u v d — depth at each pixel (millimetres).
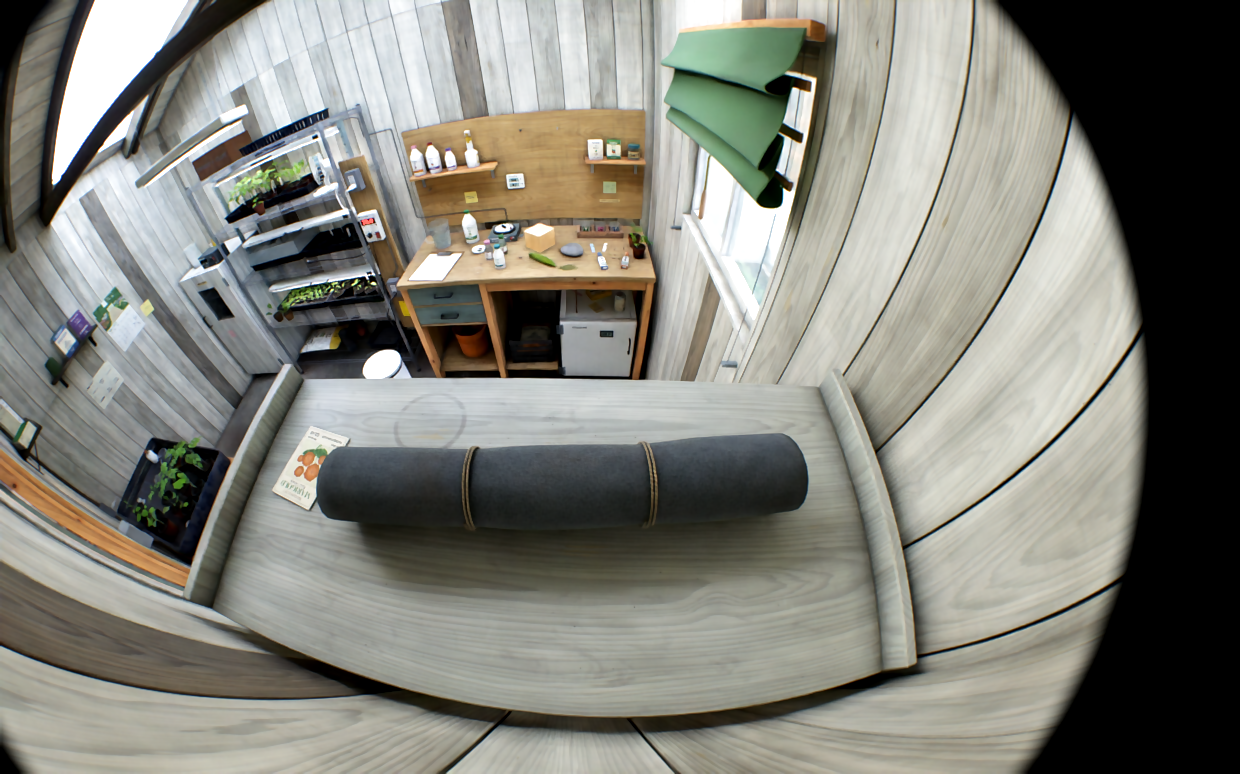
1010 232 104
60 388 1091
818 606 273
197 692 117
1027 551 91
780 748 142
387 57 1343
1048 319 81
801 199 491
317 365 2987
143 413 1812
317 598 346
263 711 142
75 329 1136
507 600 336
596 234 2008
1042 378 94
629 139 1656
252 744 95
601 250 1932
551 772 155
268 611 335
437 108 1615
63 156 628
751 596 299
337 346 2792
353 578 360
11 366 692
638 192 1910
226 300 2182
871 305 357
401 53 1330
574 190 1963
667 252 1648
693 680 262
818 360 510
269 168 1857
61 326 1025
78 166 588
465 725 252
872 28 153
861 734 110
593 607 322
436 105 1599
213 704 115
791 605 283
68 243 979
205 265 1964
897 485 305
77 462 1215
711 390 459
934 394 248
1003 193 97
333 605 341
